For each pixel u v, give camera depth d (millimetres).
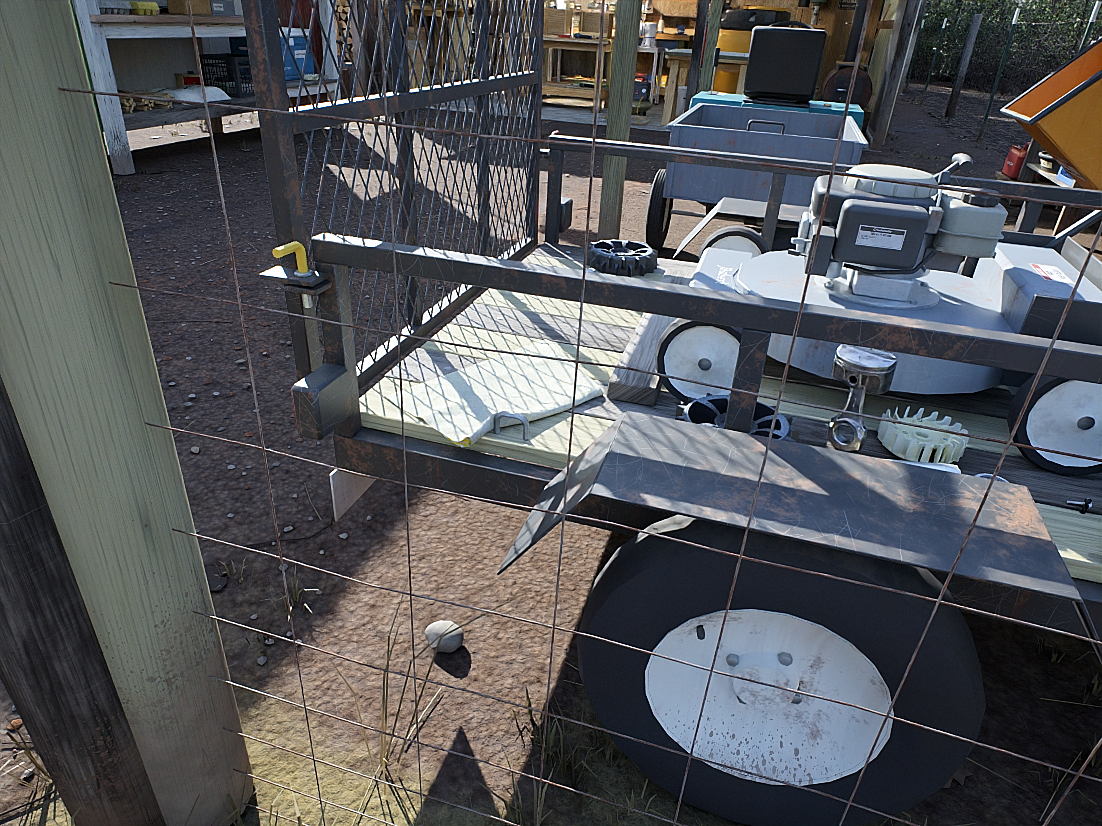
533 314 1669
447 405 1256
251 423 2029
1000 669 1386
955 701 866
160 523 788
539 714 1242
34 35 560
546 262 2021
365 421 1236
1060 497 1116
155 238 3491
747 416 984
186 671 881
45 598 744
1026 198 425
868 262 1269
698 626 959
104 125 4473
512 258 2039
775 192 1951
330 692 1258
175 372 2276
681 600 911
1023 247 1496
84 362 667
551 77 10627
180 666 870
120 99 4546
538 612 1450
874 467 903
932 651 843
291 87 5952
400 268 1036
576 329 1604
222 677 954
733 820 1076
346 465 1242
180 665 870
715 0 5825
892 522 804
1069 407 1128
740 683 989
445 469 1182
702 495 829
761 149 3029
